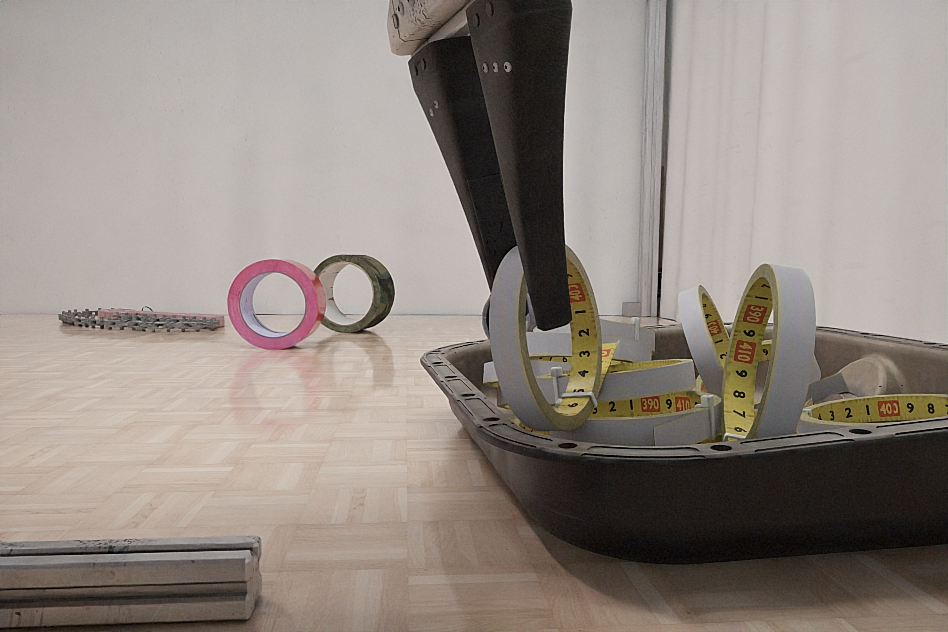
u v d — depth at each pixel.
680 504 0.247
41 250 1.296
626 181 1.378
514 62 0.233
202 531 0.293
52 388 0.596
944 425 0.248
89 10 1.272
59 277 1.304
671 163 1.316
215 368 0.707
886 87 0.731
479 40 0.248
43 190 1.287
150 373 0.674
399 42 0.312
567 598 0.239
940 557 0.275
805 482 0.254
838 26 0.820
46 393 0.575
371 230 1.346
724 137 1.100
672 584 0.250
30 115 1.274
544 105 0.244
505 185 0.264
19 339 0.924
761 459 0.231
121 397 0.562
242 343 0.905
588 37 1.352
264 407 0.530
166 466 0.382
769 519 0.253
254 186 1.325
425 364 0.448
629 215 1.383
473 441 0.439
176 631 0.216
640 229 1.374
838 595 0.243
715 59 1.138
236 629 0.217
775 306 0.265
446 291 1.370
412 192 1.348
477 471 0.378
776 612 0.231
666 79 1.360
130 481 0.356
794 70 0.906
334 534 0.291
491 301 0.281
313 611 0.229
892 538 0.267
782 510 0.254
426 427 0.474
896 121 0.720
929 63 0.674
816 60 0.856
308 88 1.314
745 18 1.033
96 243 1.305
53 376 0.653
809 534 0.258
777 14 0.939
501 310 0.277
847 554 0.277
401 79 1.328
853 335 0.465
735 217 1.065
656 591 0.244
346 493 0.342
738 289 1.062
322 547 0.278
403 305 1.363
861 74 0.768
